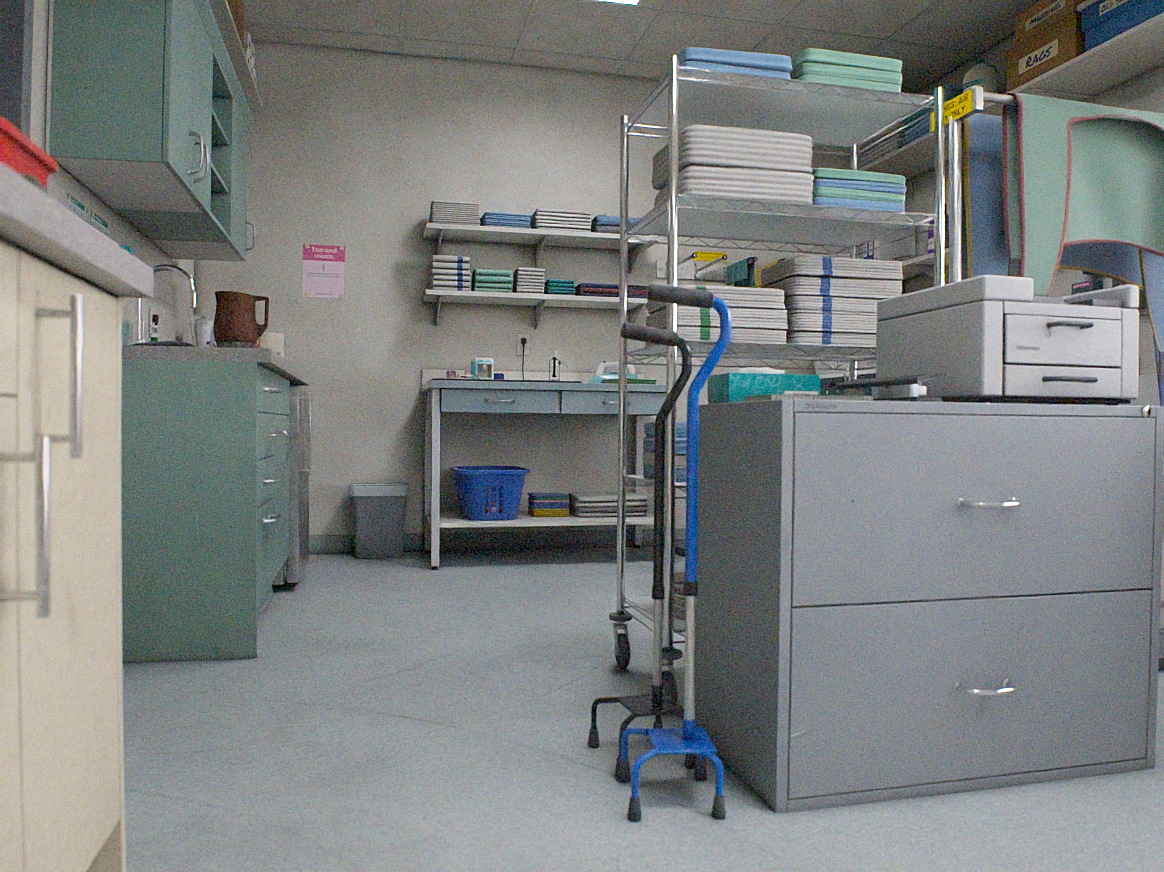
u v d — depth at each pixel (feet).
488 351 15.920
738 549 5.673
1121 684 5.662
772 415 5.199
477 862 4.501
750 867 4.467
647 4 13.574
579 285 15.533
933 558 5.319
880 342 6.654
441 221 14.868
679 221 7.803
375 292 15.450
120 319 3.855
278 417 10.327
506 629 9.751
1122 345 5.765
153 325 11.202
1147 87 11.771
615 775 5.668
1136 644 5.685
